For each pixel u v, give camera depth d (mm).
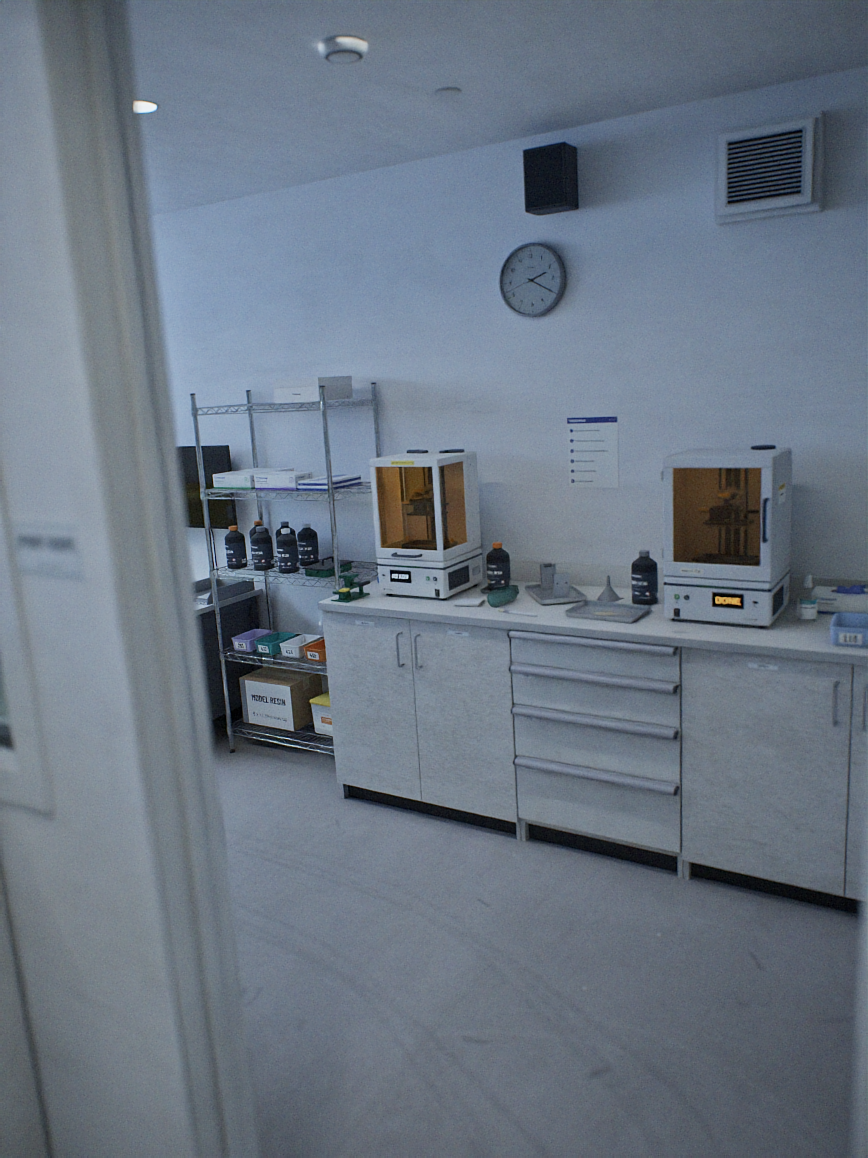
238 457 4596
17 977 1572
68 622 1306
